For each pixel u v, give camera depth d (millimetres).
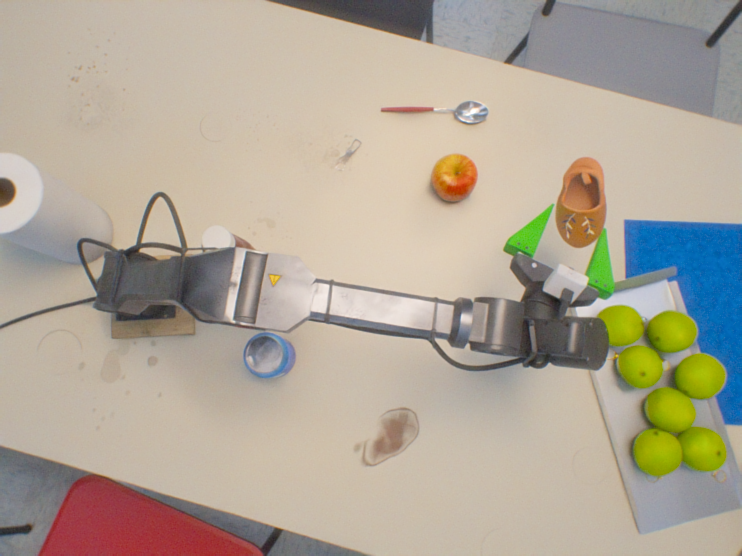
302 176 1012
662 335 915
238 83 1037
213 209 1003
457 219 1002
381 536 926
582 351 625
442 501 934
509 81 1040
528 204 1007
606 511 933
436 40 1849
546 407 956
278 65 1042
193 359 965
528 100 1034
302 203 1005
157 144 1019
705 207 1007
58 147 1018
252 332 972
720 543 926
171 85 1036
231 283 630
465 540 925
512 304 631
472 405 956
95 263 988
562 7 1378
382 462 942
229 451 944
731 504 930
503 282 986
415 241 996
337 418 952
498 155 1019
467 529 928
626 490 938
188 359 965
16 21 1052
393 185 1010
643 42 1365
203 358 965
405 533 926
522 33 1854
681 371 902
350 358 967
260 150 1018
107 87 1035
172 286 654
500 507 933
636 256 990
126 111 1028
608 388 956
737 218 1005
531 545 925
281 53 1046
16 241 812
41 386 958
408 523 929
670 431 910
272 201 1005
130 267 770
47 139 1020
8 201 821
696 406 952
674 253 991
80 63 1041
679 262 988
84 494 1211
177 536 1200
